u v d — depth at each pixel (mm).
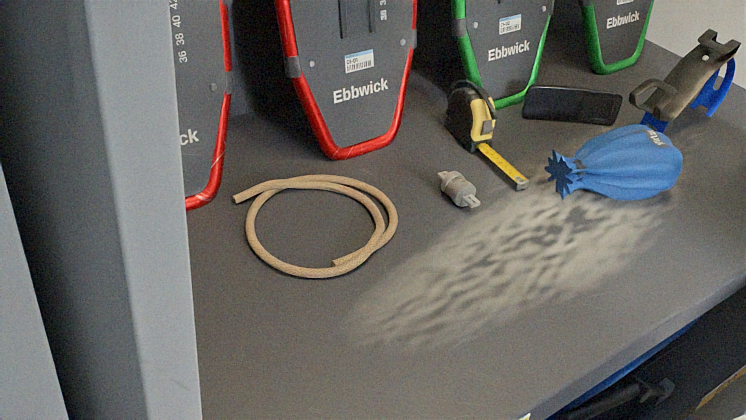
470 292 730
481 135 915
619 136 886
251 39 890
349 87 860
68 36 224
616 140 864
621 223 847
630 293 754
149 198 250
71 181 289
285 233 771
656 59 1213
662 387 988
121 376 337
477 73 977
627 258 798
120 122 227
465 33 941
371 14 838
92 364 398
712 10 1168
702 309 784
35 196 374
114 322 309
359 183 840
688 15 1203
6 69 327
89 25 205
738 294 1233
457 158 917
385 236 769
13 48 299
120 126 228
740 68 1161
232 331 658
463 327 692
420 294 721
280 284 711
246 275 716
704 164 968
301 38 798
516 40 1004
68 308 404
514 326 700
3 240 225
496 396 632
